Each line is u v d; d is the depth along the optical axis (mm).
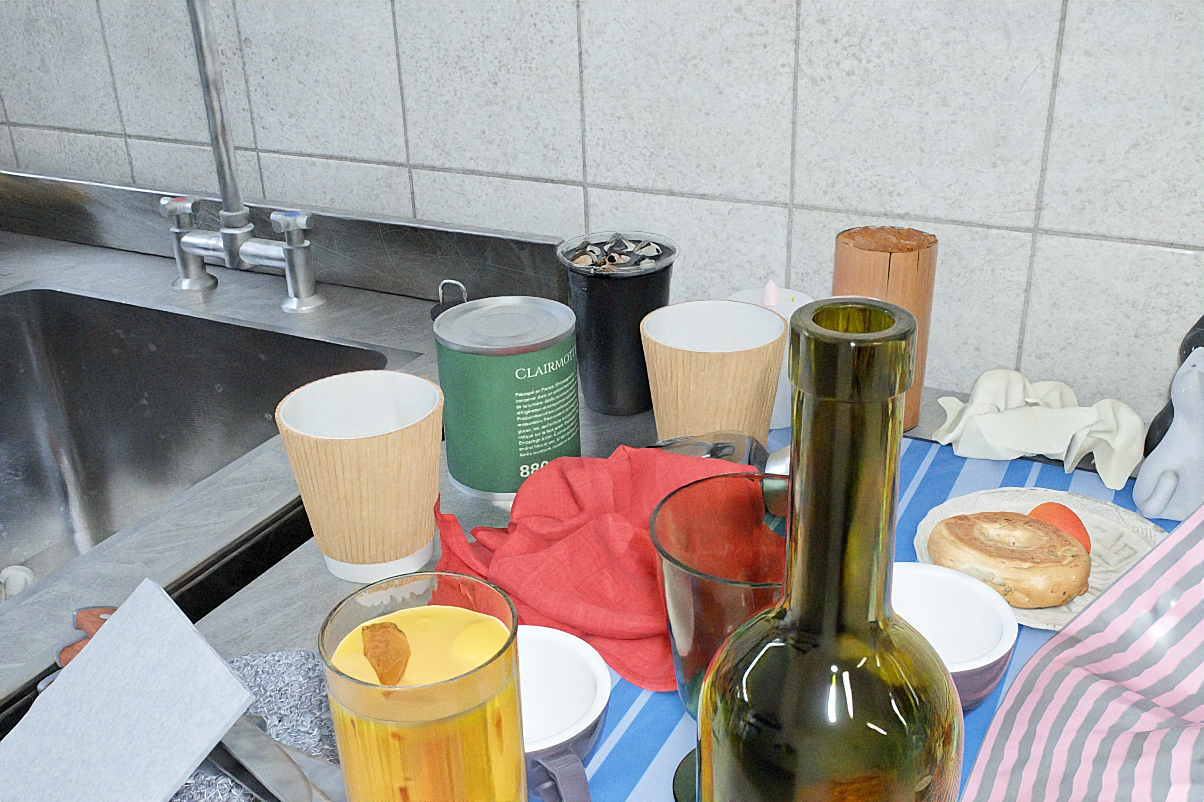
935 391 986
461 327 841
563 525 734
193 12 1100
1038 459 872
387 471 712
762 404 824
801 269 1034
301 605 737
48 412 1328
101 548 787
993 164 923
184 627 592
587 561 688
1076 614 677
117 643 610
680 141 1039
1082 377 956
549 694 610
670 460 764
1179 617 628
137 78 1316
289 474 871
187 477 1288
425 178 1185
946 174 943
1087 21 853
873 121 954
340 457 700
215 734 537
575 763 518
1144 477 787
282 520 819
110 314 1240
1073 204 907
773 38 965
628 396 954
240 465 887
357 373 783
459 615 462
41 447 1333
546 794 540
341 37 1165
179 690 565
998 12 878
